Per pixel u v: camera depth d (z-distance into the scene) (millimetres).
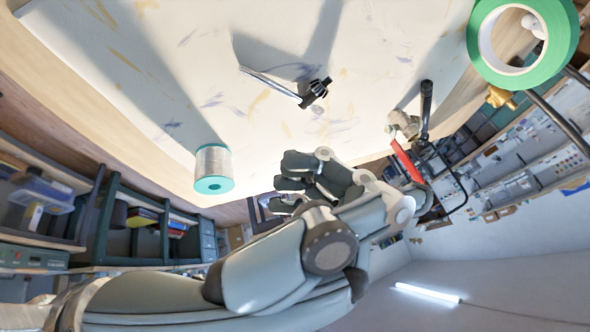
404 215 60
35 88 56
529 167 987
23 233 318
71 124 93
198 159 185
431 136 441
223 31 100
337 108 217
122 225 1067
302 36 123
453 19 130
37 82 55
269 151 252
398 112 251
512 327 571
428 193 67
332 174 105
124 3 58
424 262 2897
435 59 181
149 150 165
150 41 84
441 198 2385
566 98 642
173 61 103
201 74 122
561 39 55
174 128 155
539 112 831
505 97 248
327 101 200
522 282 849
